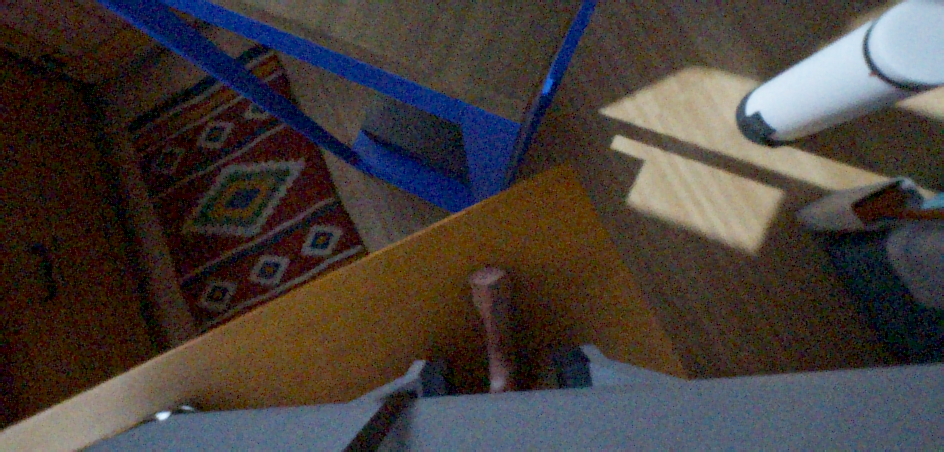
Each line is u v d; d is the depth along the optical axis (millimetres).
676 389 53
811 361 716
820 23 779
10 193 782
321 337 129
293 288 936
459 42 116
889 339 679
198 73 1075
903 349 662
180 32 334
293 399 129
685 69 820
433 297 124
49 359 717
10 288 710
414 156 697
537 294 117
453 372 119
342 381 126
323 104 985
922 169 716
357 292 129
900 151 727
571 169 120
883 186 622
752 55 797
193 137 1047
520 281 119
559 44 111
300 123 558
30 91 925
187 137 1051
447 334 121
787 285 737
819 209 688
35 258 772
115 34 958
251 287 959
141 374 142
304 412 67
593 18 872
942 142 715
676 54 827
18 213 779
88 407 145
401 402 60
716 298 758
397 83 146
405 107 669
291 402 129
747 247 758
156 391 140
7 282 709
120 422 141
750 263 754
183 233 1017
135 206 1064
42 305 746
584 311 114
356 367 126
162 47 1090
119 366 832
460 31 116
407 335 124
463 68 114
